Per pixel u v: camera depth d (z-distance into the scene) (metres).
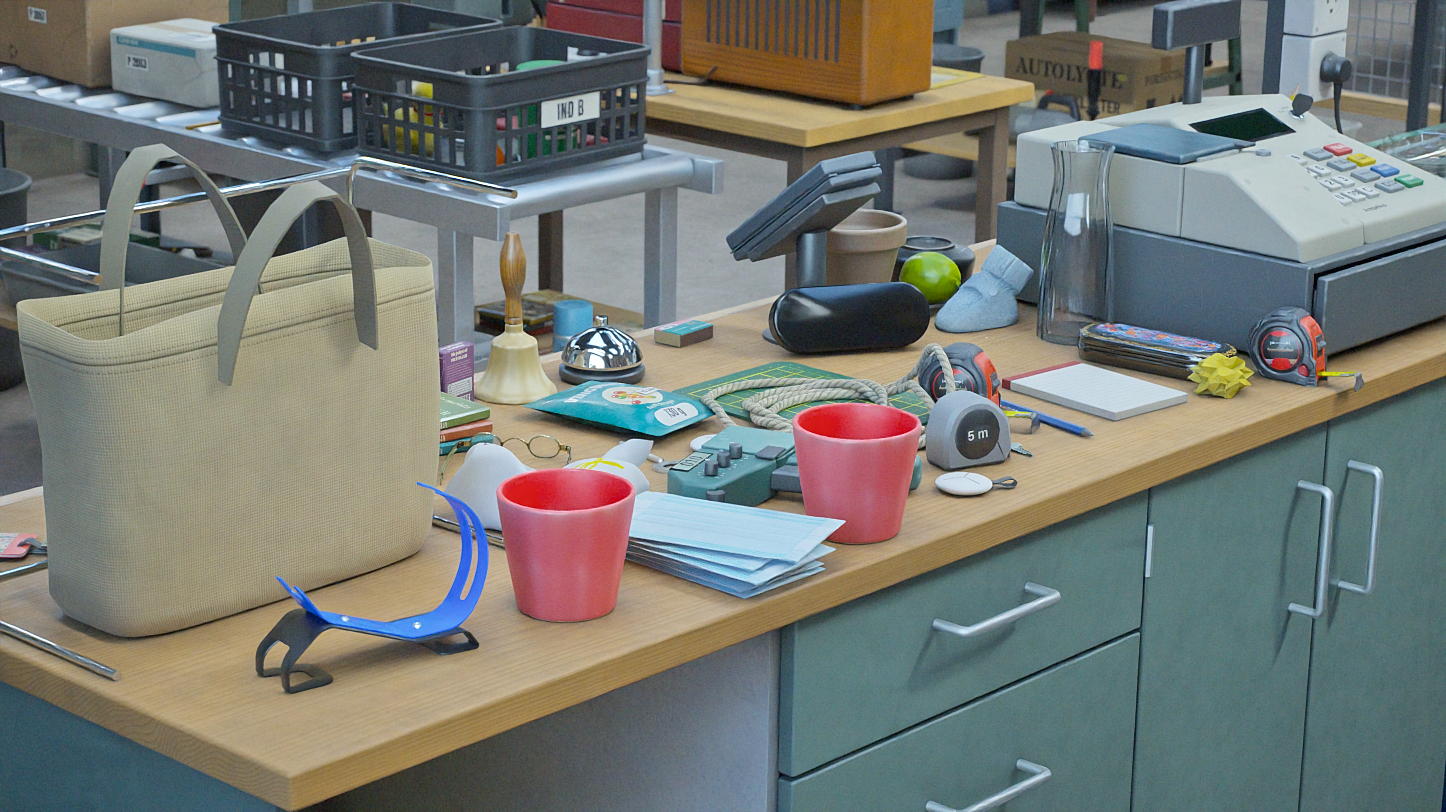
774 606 2.366
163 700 2.137
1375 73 9.970
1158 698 2.861
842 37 5.030
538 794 2.673
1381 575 3.142
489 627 2.288
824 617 2.449
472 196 4.541
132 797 2.189
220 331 2.224
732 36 5.189
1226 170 3.055
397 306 2.364
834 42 5.044
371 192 4.671
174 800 2.152
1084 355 3.042
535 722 2.656
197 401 2.217
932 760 2.604
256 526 2.292
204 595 2.269
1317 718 3.102
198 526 2.246
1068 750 2.763
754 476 2.566
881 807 2.563
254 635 2.264
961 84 5.316
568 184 4.646
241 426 2.252
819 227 3.082
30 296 5.557
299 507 2.321
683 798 2.543
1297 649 3.041
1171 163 3.094
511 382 2.868
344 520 2.358
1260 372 2.992
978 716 2.643
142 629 2.244
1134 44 7.805
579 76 4.698
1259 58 10.219
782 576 2.376
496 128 4.581
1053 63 7.740
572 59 5.258
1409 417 3.117
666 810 2.561
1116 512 2.741
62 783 2.250
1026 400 2.903
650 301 4.951
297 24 5.087
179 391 2.205
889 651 2.525
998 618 2.570
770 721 2.457
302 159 4.782
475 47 4.927
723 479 2.533
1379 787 3.237
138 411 2.188
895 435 2.530
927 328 3.158
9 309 5.600
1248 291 3.044
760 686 2.452
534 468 2.672
